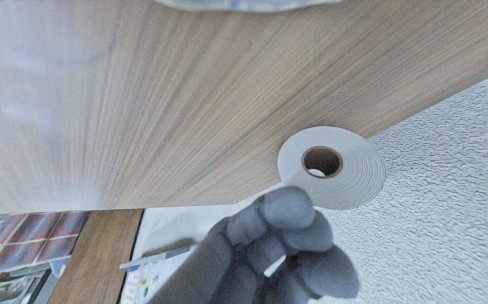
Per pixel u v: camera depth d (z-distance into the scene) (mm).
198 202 191
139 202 130
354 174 65
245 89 55
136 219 921
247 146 95
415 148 143
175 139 69
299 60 50
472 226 104
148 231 751
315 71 57
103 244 731
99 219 775
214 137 77
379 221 144
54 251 943
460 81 100
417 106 118
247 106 64
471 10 51
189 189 136
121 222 848
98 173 75
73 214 1117
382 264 131
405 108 114
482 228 101
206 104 56
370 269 136
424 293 109
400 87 84
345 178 67
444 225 114
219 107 60
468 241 103
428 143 138
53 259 952
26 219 918
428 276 110
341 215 170
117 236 795
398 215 135
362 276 138
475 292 94
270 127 83
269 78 54
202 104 56
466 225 106
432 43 60
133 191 106
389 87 81
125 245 800
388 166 154
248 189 204
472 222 105
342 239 161
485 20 57
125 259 765
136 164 77
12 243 836
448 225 112
